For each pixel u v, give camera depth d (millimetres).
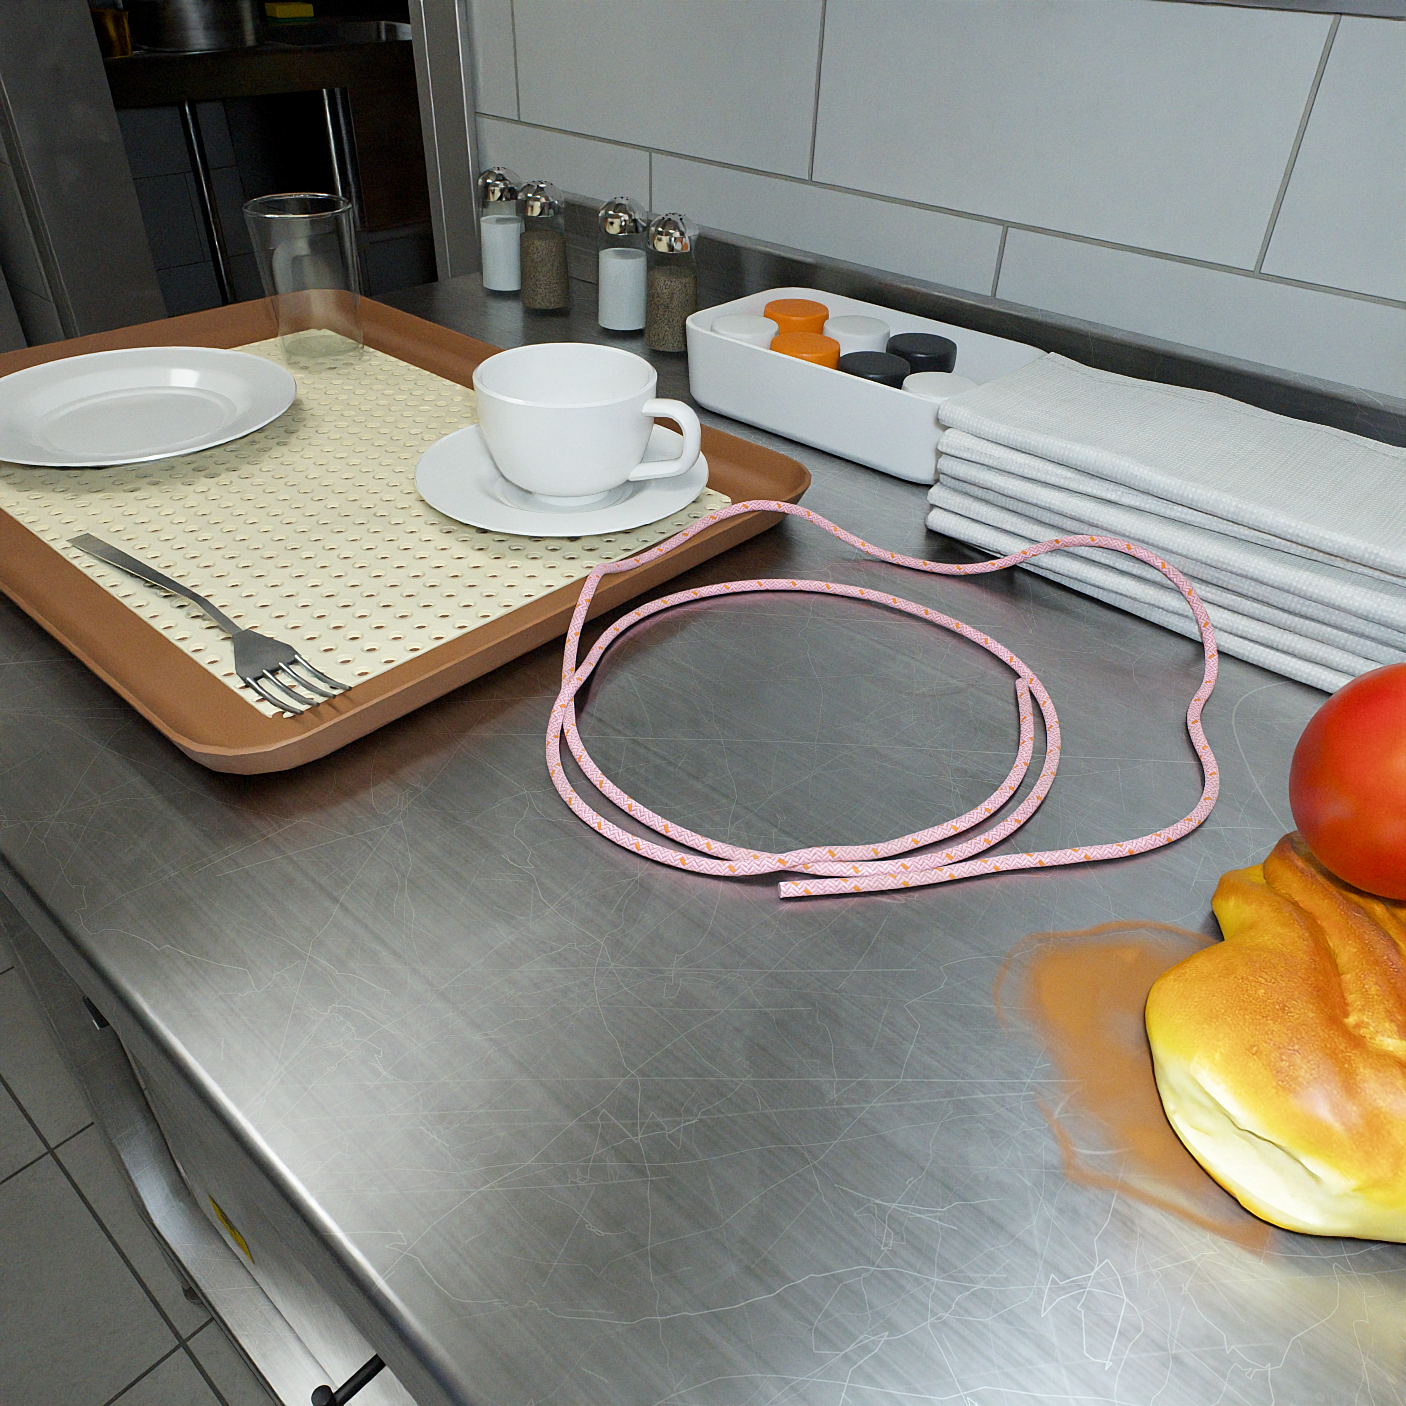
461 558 505
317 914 331
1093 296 646
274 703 403
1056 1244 256
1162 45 567
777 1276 248
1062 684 443
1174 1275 251
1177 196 593
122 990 307
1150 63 574
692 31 751
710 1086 287
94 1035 857
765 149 752
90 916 327
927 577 511
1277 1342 240
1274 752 411
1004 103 633
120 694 387
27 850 349
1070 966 323
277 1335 917
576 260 881
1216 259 593
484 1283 245
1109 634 475
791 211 760
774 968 320
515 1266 248
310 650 435
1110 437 483
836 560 521
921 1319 241
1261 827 377
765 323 660
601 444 495
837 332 652
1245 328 598
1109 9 576
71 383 618
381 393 659
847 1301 244
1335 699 265
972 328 676
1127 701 435
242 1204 792
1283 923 288
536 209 770
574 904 338
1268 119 550
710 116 771
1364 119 524
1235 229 581
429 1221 256
